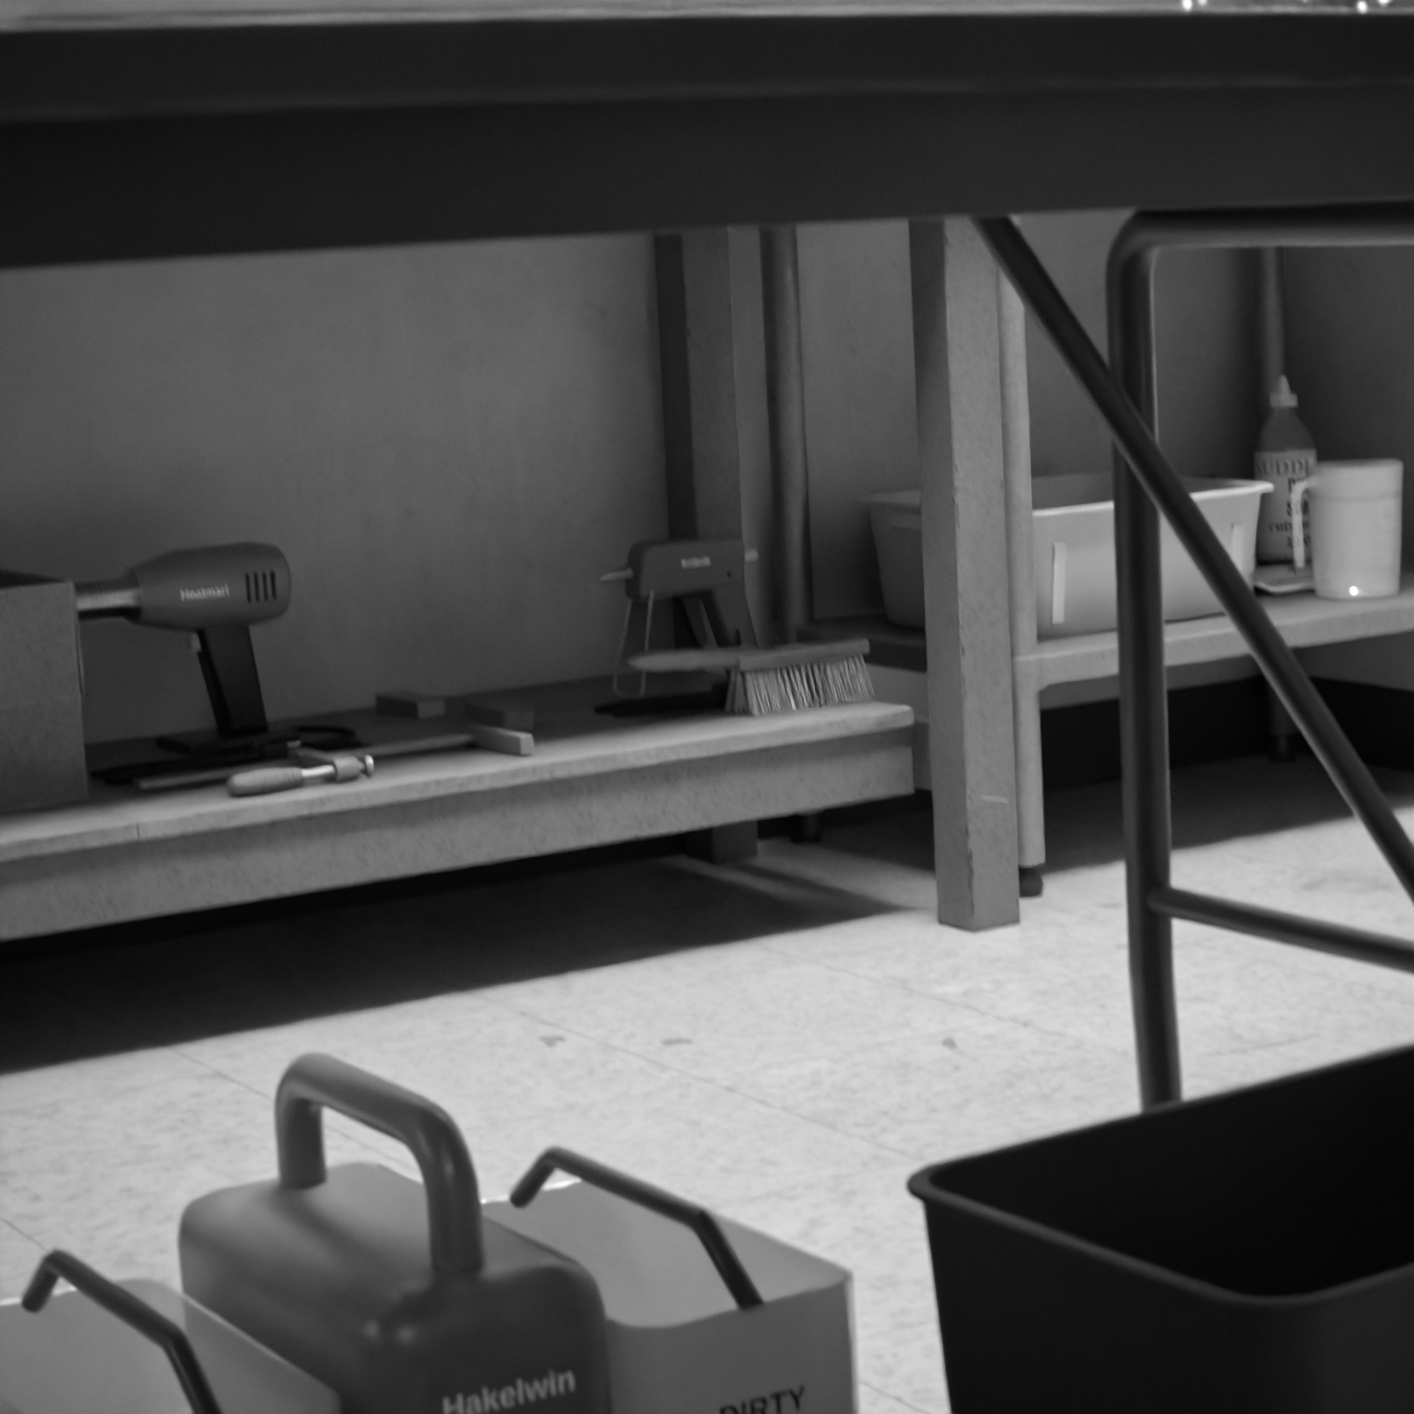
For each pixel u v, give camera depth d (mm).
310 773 2985
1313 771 4056
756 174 1026
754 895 3486
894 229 3822
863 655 3598
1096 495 3864
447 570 3547
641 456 3666
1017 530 3353
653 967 3177
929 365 3210
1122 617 1774
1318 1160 1359
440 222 968
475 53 869
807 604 3713
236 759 3077
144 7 848
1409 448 3970
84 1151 2612
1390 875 3433
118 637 3348
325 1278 1444
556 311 3591
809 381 3777
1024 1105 2637
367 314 3468
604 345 3627
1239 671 4168
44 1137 2657
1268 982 3001
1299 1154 1353
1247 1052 2763
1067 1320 1165
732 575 3486
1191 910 1759
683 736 3181
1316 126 1149
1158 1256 1312
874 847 3713
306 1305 1446
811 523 3796
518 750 3098
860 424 3821
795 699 3316
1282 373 4065
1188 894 1768
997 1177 1266
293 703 3462
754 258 3722
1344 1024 2837
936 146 1062
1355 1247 1373
